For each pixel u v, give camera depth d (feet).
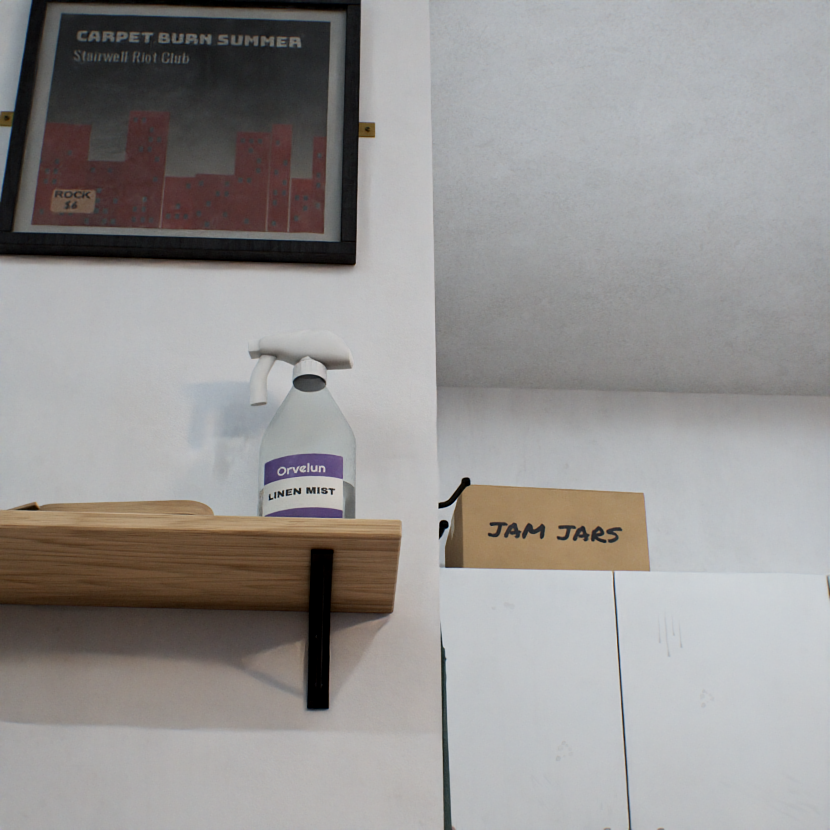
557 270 12.704
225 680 5.935
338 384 6.544
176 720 5.854
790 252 12.541
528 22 10.761
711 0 10.609
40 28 7.264
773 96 11.273
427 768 5.813
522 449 13.606
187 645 5.992
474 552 12.027
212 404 6.475
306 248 6.761
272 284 6.755
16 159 6.912
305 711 5.893
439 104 11.337
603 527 12.221
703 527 13.340
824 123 11.472
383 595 5.975
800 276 12.761
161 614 6.044
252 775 5.771
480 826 10.940
